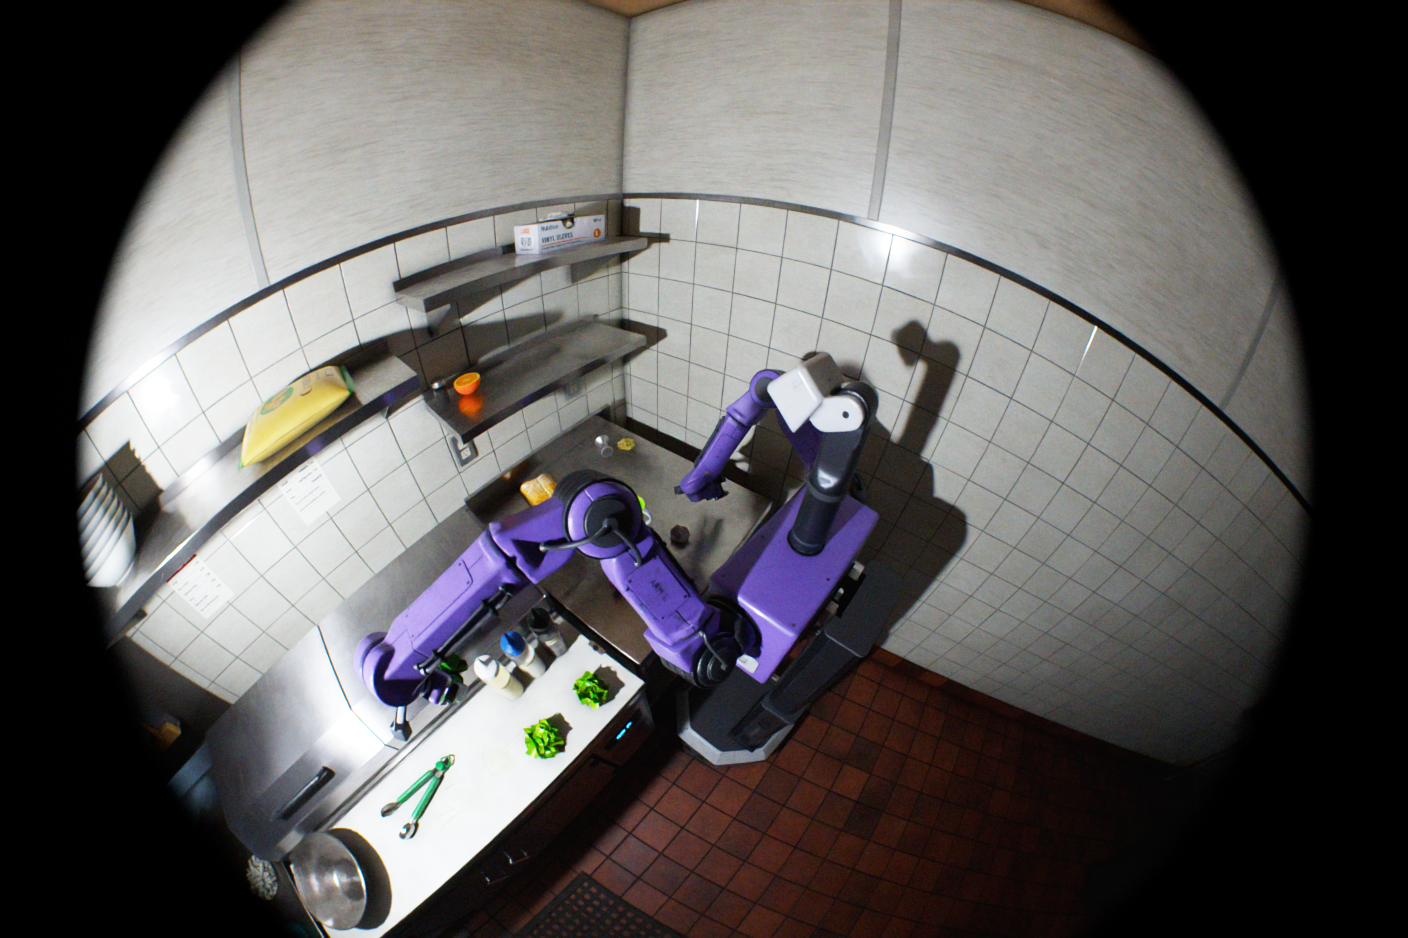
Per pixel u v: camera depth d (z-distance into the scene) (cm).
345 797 35.3
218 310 27.3
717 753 116.6
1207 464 36.3
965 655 131.2
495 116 60.4
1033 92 30.5
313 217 38.6
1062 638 93.4
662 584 45.8
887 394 103.3
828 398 44.2
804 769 127.4
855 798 113.1
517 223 87.9
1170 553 52.0
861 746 133.6
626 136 97.3
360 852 28.2
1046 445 76.3
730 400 140.3
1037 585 94.8
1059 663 97.6
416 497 97.4
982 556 106.5
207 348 27.6
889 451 112.4
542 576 37.4
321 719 40.2
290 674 44.0
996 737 121.9
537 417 132.8
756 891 81.6
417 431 90.6
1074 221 43.4
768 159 81.8
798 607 53.3
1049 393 69.7
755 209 94.0
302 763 30.9
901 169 64.5
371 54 24.2
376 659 25.9
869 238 81.2
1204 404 33.4
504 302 99.1
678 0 52.8
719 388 140.2
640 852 95.4
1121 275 40.9
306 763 31.6
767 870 89.5
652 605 45.3
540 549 36.9
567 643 86.0
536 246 82.1
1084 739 96.4
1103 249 41.4
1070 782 84.4
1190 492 42.8
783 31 51.9
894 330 91.8
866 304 92.6
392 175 49.4
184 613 26.0
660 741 138.1
